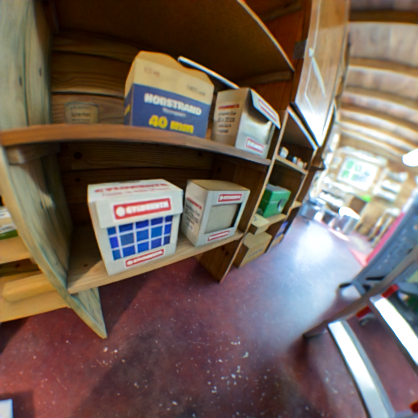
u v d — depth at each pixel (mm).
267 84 346
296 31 184
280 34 223
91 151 388
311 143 578
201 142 260
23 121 136
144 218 275
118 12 135
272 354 469
